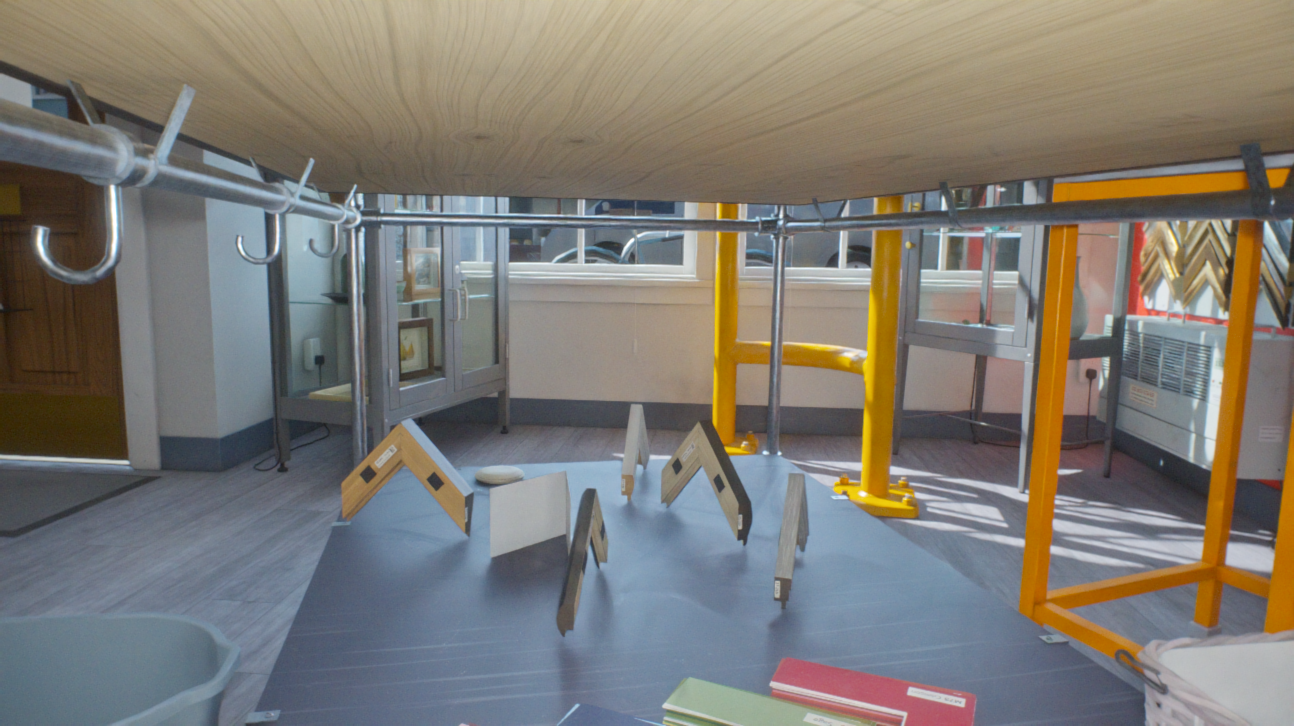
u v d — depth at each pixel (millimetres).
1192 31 374
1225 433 1387
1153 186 1052
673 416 3349
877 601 1114
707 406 3332
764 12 360
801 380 3291
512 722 817
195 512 2240
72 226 2573
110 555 1921
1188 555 2030
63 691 1020
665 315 3302
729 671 923
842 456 2971
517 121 691
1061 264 1186
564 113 646
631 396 3358
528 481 1289
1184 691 563
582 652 962
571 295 3309
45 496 2330
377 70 493
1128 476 2754
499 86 539
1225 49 404
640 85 529
